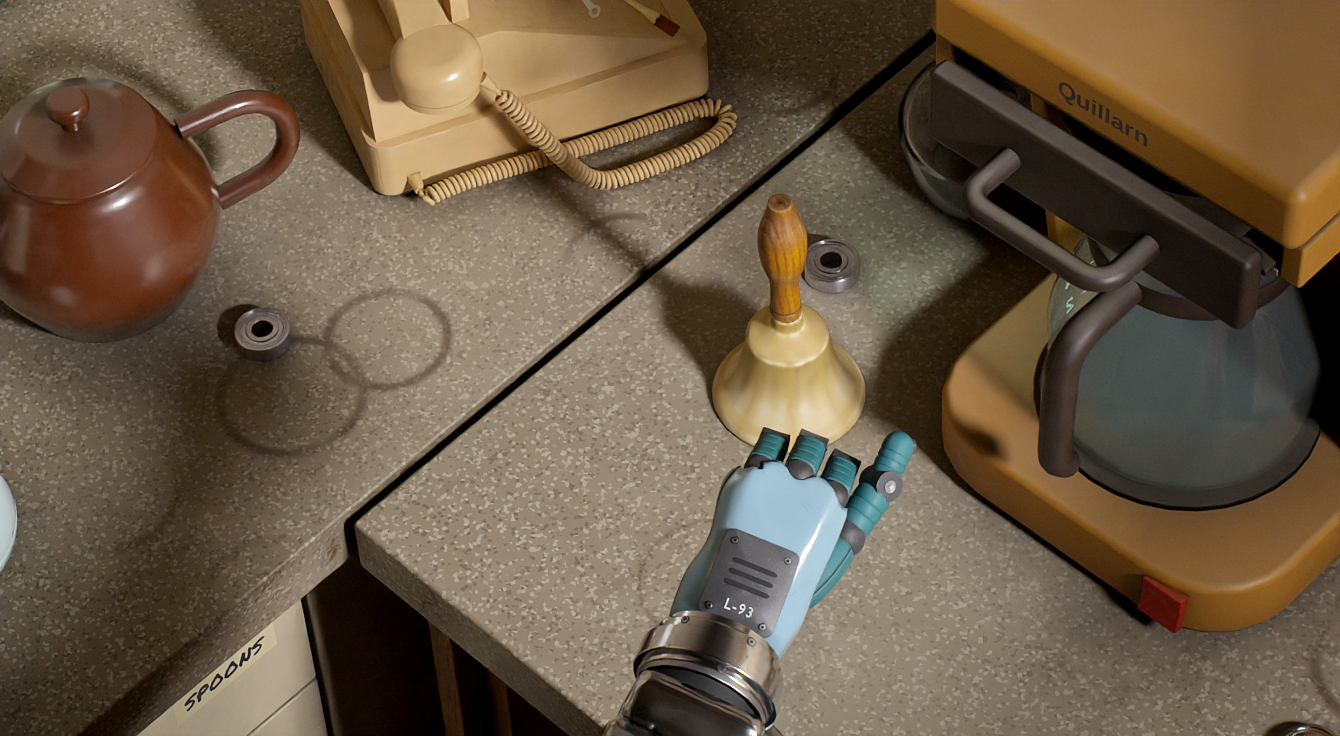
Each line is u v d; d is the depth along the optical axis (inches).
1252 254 61.48
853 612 71.79
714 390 75.78
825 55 82.40
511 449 75.53
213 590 73.86
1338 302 73.59
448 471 75.31
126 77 84.36
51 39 85.51
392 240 79.93
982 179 64.25
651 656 59.93
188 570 74.28
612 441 75.39
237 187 79.52
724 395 75.43
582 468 74.99
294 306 78.91
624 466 74.90
